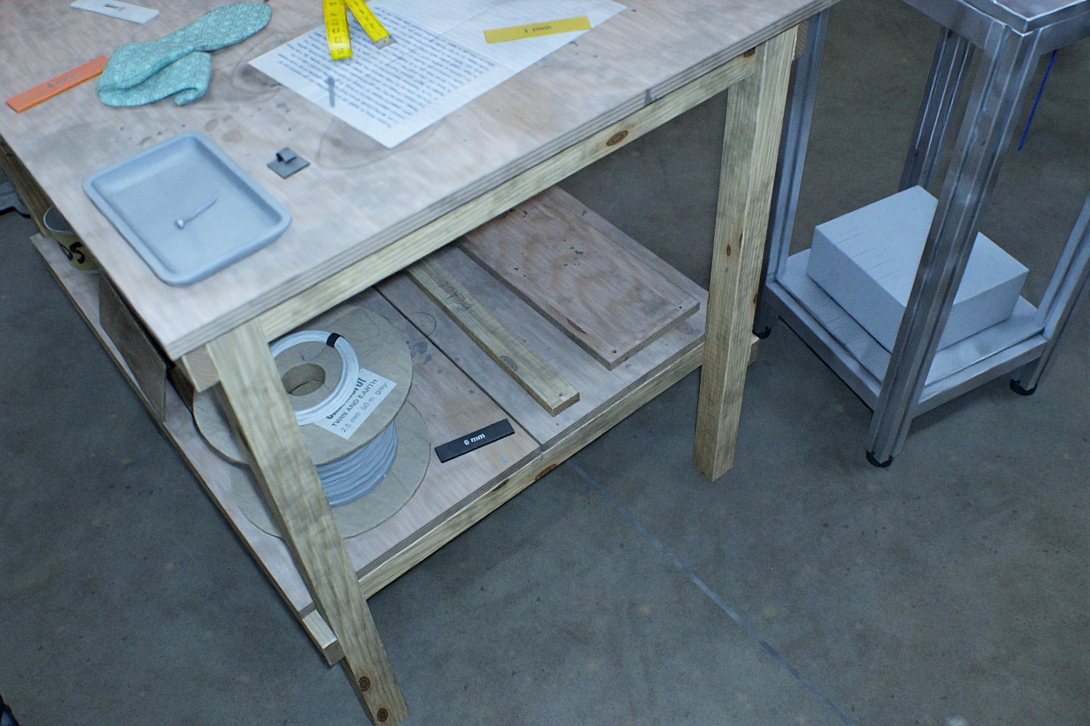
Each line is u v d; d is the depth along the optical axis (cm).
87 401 172.3
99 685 136.2
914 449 154.9
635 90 84.6
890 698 128.4
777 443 157.3
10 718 121.9
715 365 135.1
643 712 129.1
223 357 75.1
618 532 147.9
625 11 93.9
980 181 111.9
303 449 87.0
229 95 87.9
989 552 141.9
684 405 163.7
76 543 152.3
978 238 150.3
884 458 150.3
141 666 137.7
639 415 162.9
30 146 84.3
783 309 160.2
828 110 218.2
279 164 79.9
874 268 147.2
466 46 91.1
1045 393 160.9
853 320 154.1
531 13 94.5
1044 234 186.8
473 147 80.4
